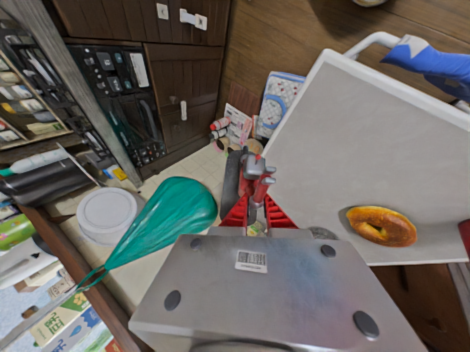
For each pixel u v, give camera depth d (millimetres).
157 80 627
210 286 58
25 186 653
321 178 322
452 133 184
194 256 70
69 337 498
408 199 249
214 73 856
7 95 636
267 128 864
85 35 406
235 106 1054
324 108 246
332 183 313
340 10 548
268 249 70
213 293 56
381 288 53
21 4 304
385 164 240
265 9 671
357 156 257
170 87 693
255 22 718
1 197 617
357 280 55
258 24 715
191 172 1122
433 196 228
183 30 584
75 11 371
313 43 637
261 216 570
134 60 514
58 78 438
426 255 283
